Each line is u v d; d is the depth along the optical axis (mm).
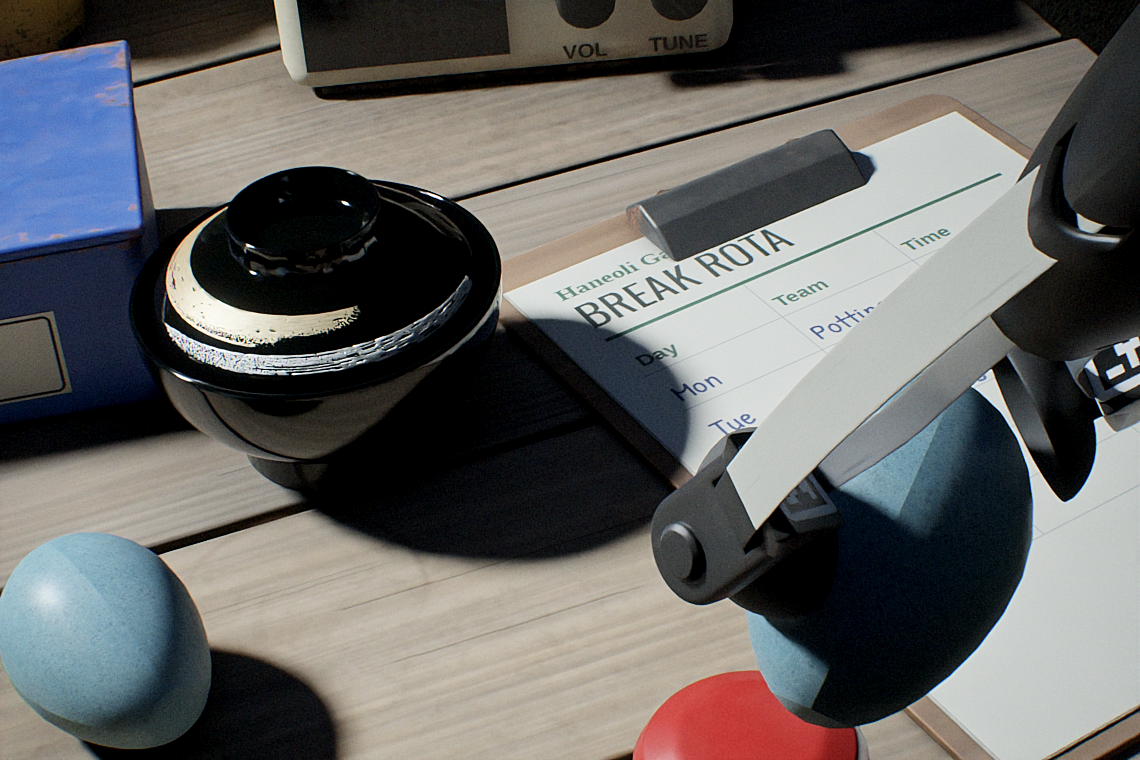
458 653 738
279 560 778
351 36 986
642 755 620
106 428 838
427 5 980
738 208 901
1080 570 741
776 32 1029
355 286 756
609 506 789
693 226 893
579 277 883
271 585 768
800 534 443
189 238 794
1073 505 765
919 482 486
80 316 819
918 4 1042
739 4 1051
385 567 772
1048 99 972
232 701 727
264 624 754
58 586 687
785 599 480
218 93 1019
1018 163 926
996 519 490
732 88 994
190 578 773
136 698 676
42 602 686
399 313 756
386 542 781
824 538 473
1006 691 701
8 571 780
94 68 889
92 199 816
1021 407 527
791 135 961
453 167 959
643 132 971
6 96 877
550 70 1010
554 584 760
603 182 942
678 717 624
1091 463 500
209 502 802
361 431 755
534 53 998
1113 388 475
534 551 774
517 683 726
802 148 920
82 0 1061
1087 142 327
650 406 820
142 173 887
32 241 798
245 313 753
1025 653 713
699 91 994
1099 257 337
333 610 757
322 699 726
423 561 773
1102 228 338
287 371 745
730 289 871
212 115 1005
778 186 909
